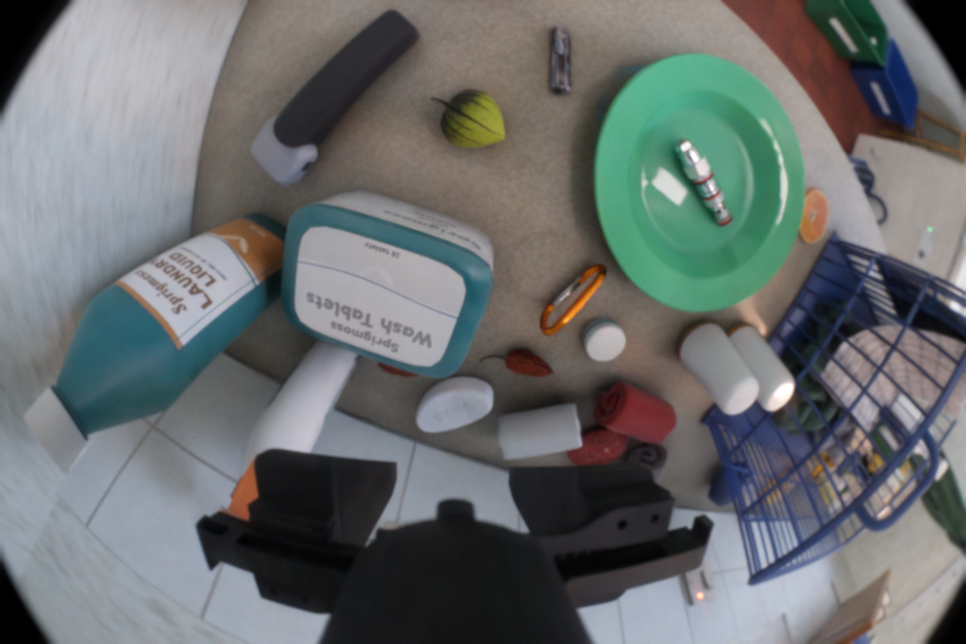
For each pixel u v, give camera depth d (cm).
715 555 43.9
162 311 12.8
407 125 22.5
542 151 23.5
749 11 54.0
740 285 25.2
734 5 54.7
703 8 14.1
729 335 30.3
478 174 24.7
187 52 12.1
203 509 20.4
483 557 5.3
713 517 53.4
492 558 5.3
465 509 7.0
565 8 16.5
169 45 9.7
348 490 10.0
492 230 27.2
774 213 21.7
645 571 7.5
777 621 31.8
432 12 17.1
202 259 17.3
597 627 27.7
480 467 42.7
